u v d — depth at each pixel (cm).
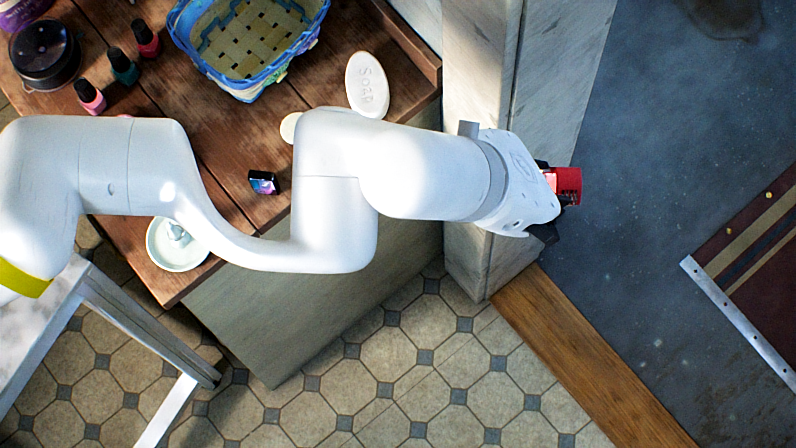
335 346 221.7
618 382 217.2
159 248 139.2
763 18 239.2
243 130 143.9
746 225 225.3
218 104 145.1
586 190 229.1
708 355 218.4
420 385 218.9
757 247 223.9
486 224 101.7
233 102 145.1
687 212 227.0
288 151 142.9
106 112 145.4
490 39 113.8
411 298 224.0
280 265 93.4
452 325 222.1
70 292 135.4
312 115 94.6
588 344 219.6
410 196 89.1
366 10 146.8
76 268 136.1
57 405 220.1
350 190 93.4
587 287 223.3
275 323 183.0
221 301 155.4
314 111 95.3
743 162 229.7
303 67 146.2
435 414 217.2
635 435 214.1
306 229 93.7
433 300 223.7
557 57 125.1
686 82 235.3
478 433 215.8
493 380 218.7
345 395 218.8
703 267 223.2
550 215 106.1
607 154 231.2
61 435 218.3
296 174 94.9
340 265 94.0
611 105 234.3
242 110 144.7
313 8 143.3
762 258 223.2
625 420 215.0
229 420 218.2
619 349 219.5
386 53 146.3
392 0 140.0
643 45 238.1
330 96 144.8
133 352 222.7
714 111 233.2
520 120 135.4
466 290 221.4
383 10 141.5
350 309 210.6
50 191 89.4
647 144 231.6
